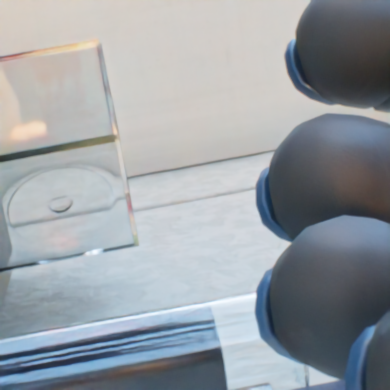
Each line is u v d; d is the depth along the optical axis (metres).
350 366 0.071
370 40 0.113
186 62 0.709
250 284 0.411
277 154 0.112
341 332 0.084
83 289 0.449
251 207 0.558
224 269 0.441
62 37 0.696
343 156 0.104
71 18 0.694
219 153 0.728
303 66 0.121
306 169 0.106
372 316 0.083
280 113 0.725
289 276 0.089
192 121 0.720
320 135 0.107
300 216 0.108
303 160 0.106
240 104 0.721
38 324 0.408
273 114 0.725
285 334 0.090
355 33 0.113
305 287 0.086
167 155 0.725
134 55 0.704
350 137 0.105
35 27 0.693
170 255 0.482
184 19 0.702
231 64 0.713
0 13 0.688
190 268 0.452
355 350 0.072
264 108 0.723
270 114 0.725
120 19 0.697
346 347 0.085
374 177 0.104
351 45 0.113
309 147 0.106
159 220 0.566
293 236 0.113
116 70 0.706
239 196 0.594
